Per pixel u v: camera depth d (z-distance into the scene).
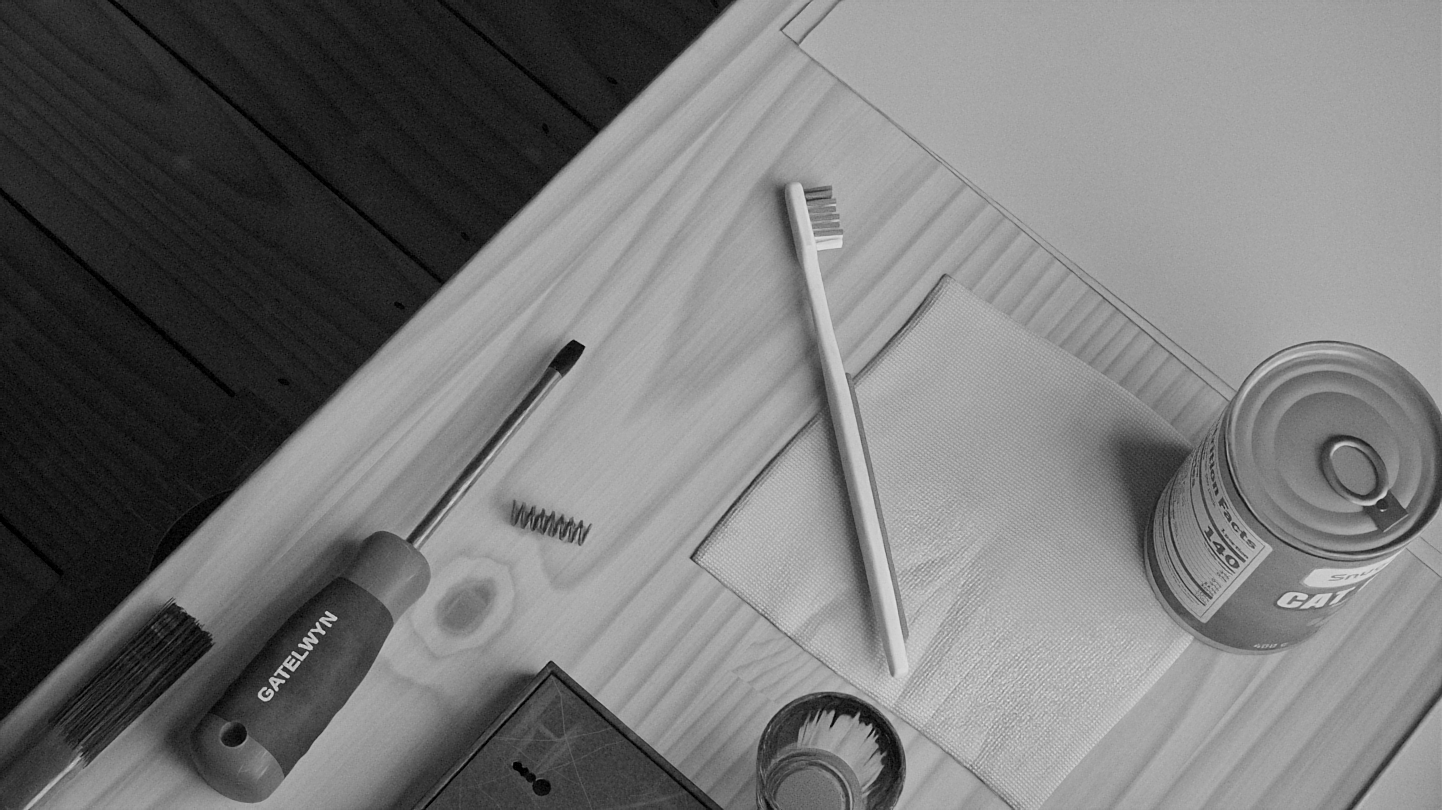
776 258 1.085
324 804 0.990
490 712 1.009
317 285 1.898
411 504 1.033
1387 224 1.117
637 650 1.023
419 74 1.962
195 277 1.890
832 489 1.053
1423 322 1.104
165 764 0.989
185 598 1.011
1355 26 1.148
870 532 1.031
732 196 1.092
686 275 1.078
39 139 1.912
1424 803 1.030
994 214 1.102
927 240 1.095
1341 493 0.954
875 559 1.028
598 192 1.086
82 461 1.835
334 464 1.035
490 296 1.066
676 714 1.016
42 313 1.868
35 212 1.894
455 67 1.967
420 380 1.051
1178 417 1.080
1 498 1.821
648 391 1.059
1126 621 1.047
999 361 1.079
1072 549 1.055
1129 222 1.105
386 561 0.999
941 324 1.082
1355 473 0.959
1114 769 1.027
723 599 1.034
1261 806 1.029
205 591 1.013
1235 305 1.097
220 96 1.941
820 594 1.038
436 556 1.027
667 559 1.037
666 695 1.018
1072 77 1.125
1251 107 1.129
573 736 0.990
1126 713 1.036
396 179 1.932
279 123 1.937
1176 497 1.017
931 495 1.056
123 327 1.872
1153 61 1.131
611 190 1.087
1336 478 0.956
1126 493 1.066
